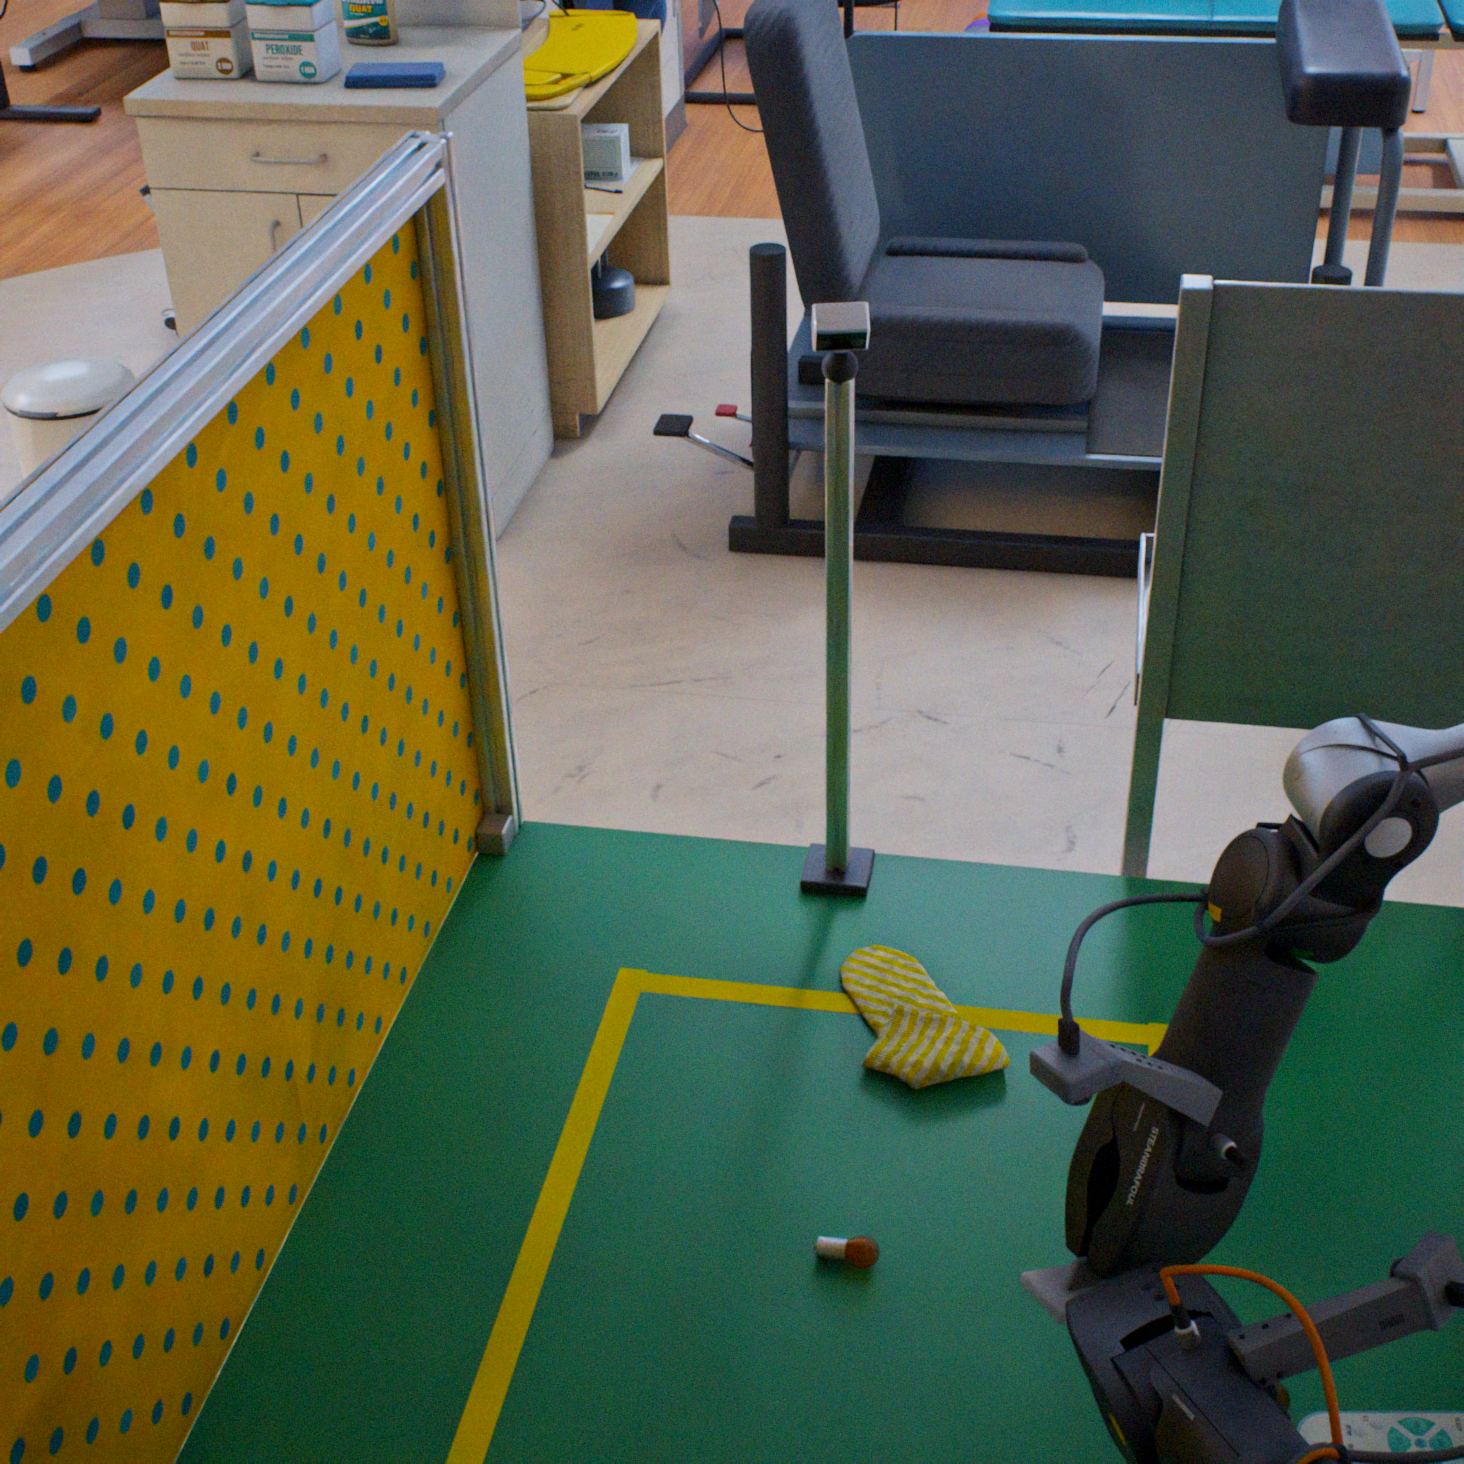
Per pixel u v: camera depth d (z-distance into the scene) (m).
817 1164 1.489
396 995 1.640
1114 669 3.529
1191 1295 1.065
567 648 3.640
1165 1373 1.010
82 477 1.016
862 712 3.431
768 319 3.643
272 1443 1.293
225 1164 1.324
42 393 3.739
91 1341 1.155
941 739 3.354
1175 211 4.189
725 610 3.743
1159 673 1.702
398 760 1.597
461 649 1.735
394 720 1.580
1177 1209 1.130
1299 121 3.394
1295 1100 1.533
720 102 6.598
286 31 3.525
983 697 3.462
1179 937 1.702
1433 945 1.685
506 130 3.842
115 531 1.103
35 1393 1.095
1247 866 1.107
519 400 4.075
